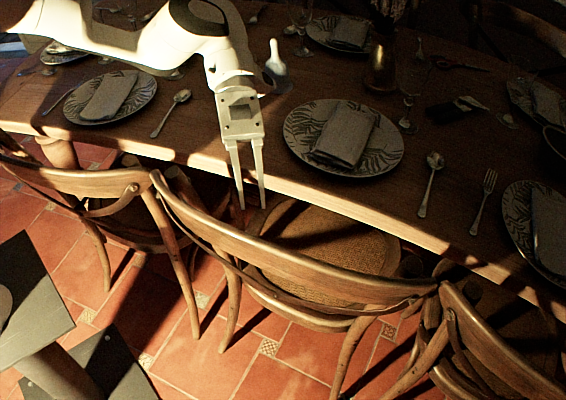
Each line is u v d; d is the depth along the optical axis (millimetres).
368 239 931
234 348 1424
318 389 1247
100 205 1321
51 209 2082
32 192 2203
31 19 476
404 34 807
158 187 701
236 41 571
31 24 486
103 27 598
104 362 1576
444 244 564
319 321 900
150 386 1467
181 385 1439
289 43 937
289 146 743
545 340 614
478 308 732
